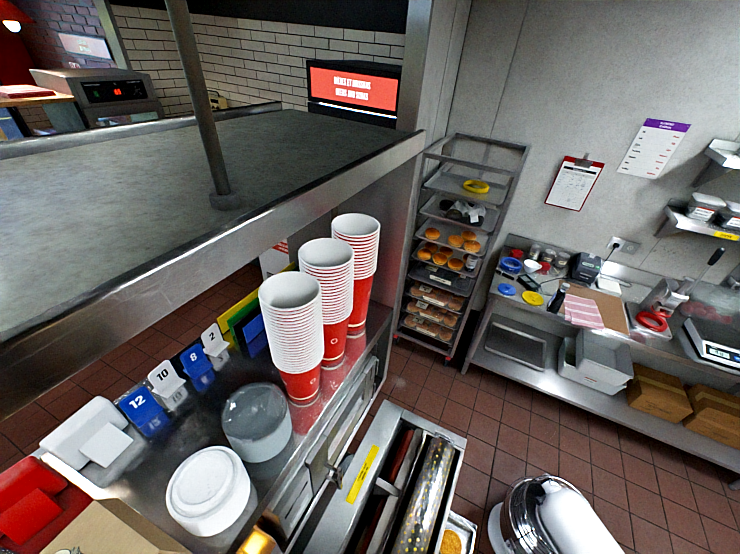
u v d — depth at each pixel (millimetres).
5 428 1910
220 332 668
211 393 556
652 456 2111
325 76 1706
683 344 1704
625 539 1728
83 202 255
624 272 2143
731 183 1687
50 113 2124
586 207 2052
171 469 457
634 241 2037
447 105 2000
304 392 534
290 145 430
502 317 2764
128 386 2191
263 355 630
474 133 2106
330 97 1758
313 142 451
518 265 2192
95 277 185
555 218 2172
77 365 161
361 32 2076
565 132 1885
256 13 2312
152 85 2322
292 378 496
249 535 583
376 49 2091
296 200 278
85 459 447
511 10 1698
